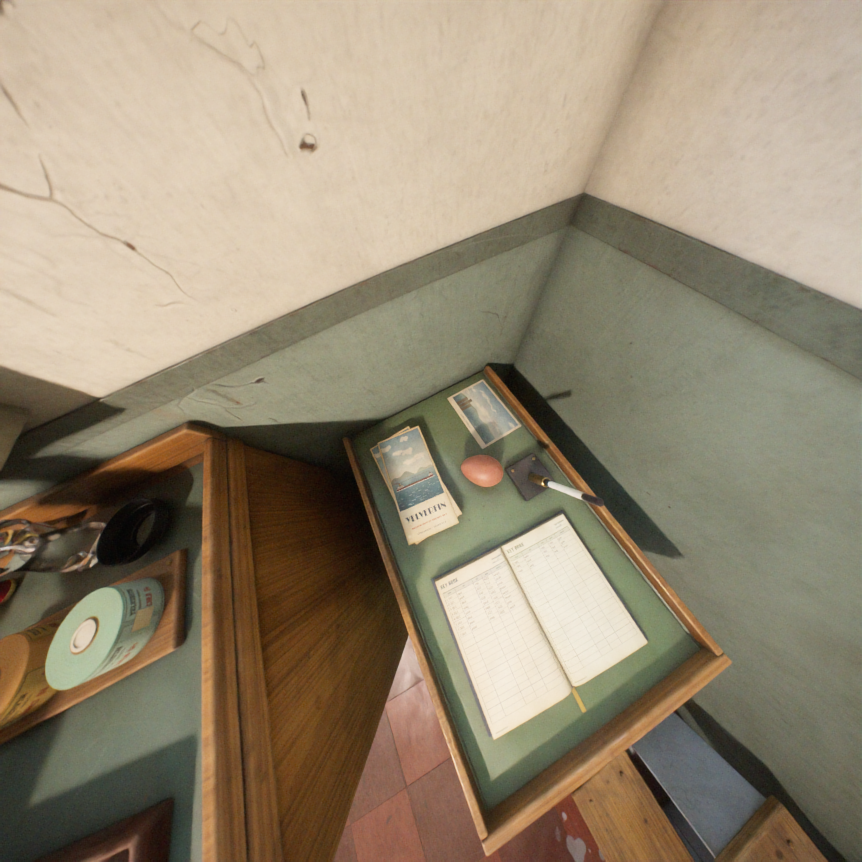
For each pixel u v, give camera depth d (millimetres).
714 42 138
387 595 510
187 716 168
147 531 242
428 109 140
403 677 784
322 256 181
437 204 189
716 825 376
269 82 107
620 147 201
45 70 82
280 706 200
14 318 128
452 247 225
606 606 290
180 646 188
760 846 334
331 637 297
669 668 263
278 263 171
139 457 239
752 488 230
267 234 154
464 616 301
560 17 132
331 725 235
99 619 172
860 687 218
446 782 660
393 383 386
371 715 292
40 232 110
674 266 205
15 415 159
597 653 270
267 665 208
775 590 252
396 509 390
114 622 170
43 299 128
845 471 170
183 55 92
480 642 287
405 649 819
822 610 220
